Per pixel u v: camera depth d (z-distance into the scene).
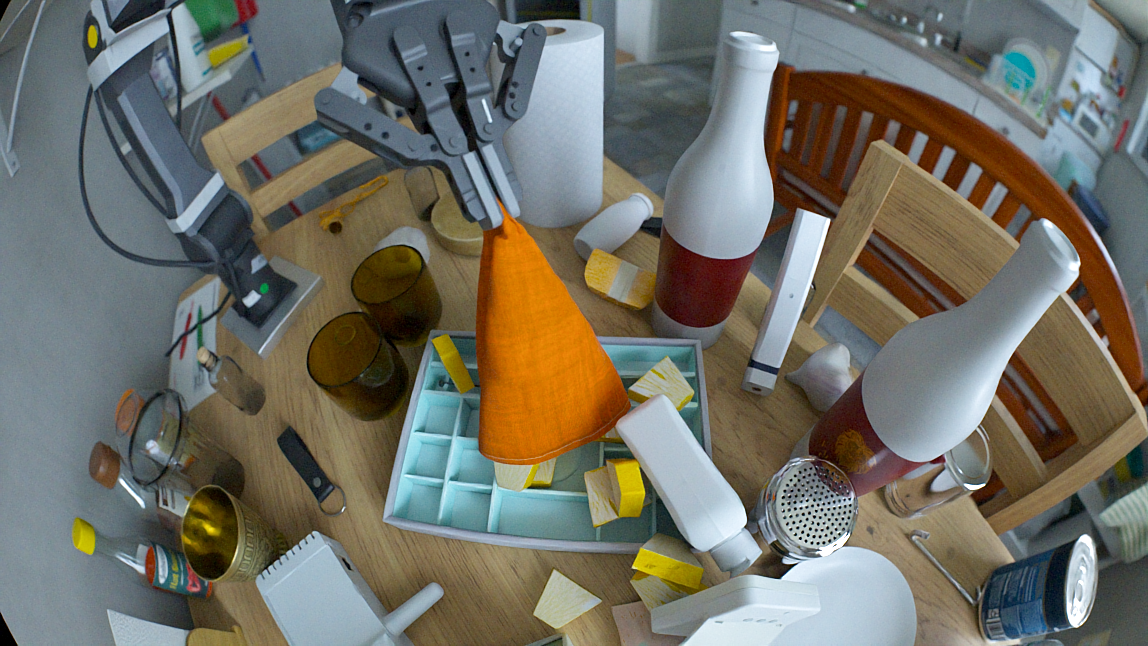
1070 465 0.189
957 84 0.979
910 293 0.906
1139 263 0.732
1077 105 1.702
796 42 1.502
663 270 0.339
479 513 0.299
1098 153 1.594
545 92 0.369
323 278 0.466
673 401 0.320
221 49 0.436
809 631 0.230
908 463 0.196
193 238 0.281
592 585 0.273
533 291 0.218
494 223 0.188
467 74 0.164
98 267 0.250
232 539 0.235
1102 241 1.312
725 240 0.276
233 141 0.432
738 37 0.201
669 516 0.299
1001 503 0.277
